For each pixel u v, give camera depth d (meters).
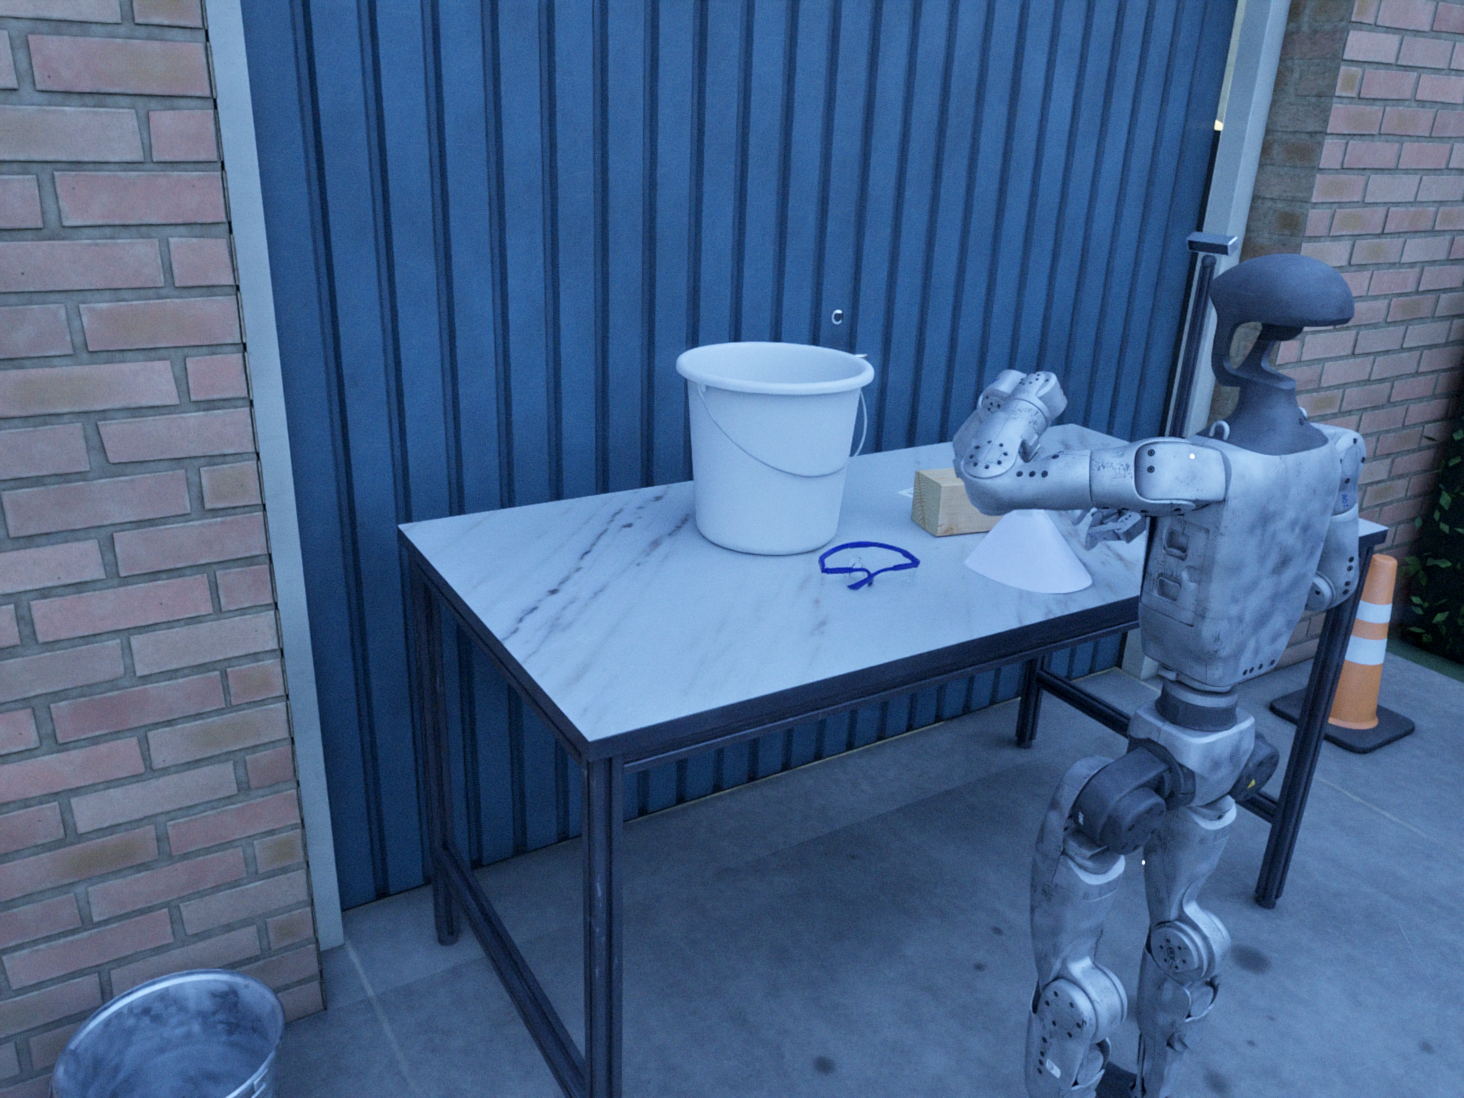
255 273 1.606
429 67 1.724
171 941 1.719
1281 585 1.296
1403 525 3.325
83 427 1.427
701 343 2.127
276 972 1.833
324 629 1.924
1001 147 2.349
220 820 1.695
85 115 1.317
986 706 2.954
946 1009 1.968
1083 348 2.685
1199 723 1.374
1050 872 1.452
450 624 2.047
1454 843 2.481
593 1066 1.417
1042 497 1.256
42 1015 1.651
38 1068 1.675
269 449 1.697
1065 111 2.408
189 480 1.515
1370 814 2.573
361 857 2.112
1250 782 1.482
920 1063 1.854
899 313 2.354
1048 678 2.663
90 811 1.589
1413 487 3.279
